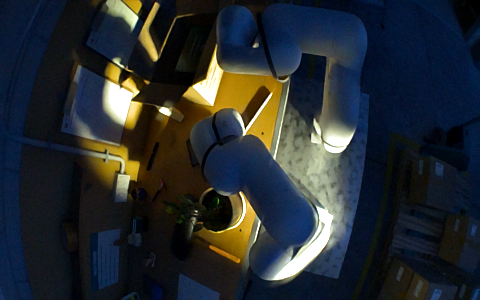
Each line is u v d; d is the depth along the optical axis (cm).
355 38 21.5
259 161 30.1
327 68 32.4
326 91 32.0
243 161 30.9
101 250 67.1
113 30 49.6
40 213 36.1
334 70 30.3
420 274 64.1
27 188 30.4
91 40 42.4
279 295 143.4
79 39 39.0
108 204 69.9
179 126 79.5
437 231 87.1
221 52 31.5
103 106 56.6
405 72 118.1
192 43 62.5
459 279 45.1
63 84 38.9
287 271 42.5
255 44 35.8
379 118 127.9
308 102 76.9
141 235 82.7
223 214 58.2
